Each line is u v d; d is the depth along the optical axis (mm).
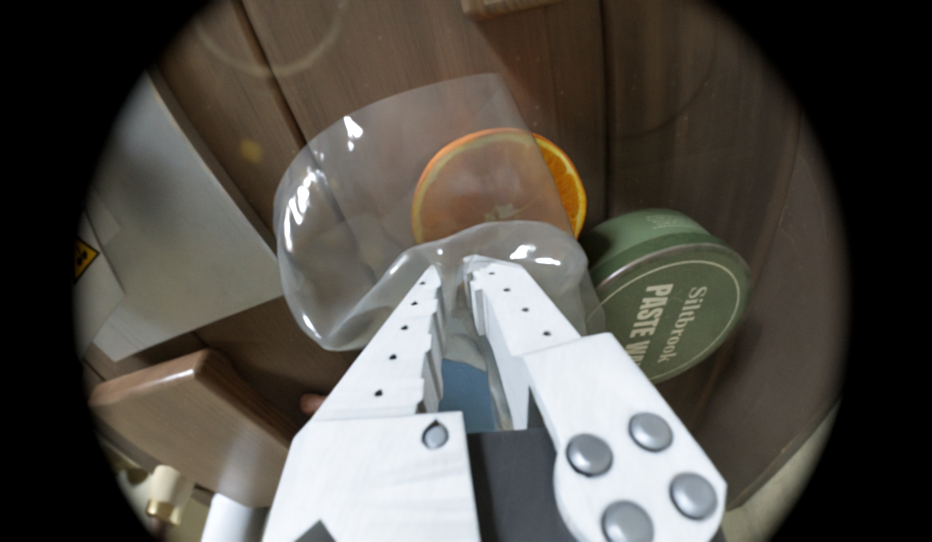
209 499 398
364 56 122
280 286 173
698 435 344
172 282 165
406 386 69
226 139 135
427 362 79
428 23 117
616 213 176
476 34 120
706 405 318
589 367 56
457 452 51
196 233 149
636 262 145
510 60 127
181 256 156
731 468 286
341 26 114
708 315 171
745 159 159
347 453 52
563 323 78
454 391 265
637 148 153
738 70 130
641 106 141
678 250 142
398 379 71
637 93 137
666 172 162
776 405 215
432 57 124
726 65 129
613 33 122
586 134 148
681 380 288
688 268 149
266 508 363
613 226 169
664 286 155
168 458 245
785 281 188
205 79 119
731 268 151
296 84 126
